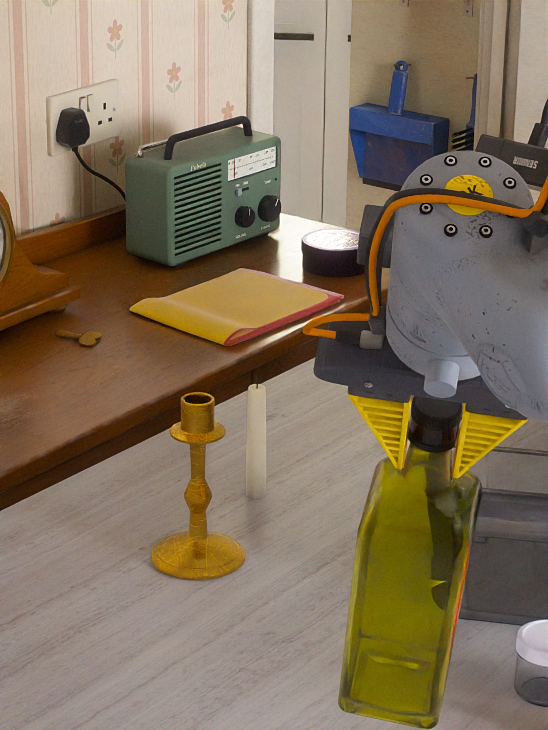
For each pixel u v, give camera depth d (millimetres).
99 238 2720
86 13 2644
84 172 2722
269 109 3029
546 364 946
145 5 2743
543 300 954
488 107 3784
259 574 1758
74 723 1521
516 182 995
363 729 1518
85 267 2627
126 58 2737
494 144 1318
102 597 1713
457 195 980
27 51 2566
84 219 2691
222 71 2929
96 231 2710
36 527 1840
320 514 1874
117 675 1590
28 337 2378
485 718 1535
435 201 983
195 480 1749
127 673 1593
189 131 2616
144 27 2753
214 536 1782
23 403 2184
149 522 1853
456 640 1650
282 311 2450
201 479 1749
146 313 2437
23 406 2176
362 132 4164
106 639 1644
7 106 2560
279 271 2622
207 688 1572
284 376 2205
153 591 1725
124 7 2706
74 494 1909
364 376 1133
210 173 2627
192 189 2609
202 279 2587
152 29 2768
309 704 1552
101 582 1739
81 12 2635
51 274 2432
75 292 2461
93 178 2741
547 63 3636
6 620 1672
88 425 2128
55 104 2624
